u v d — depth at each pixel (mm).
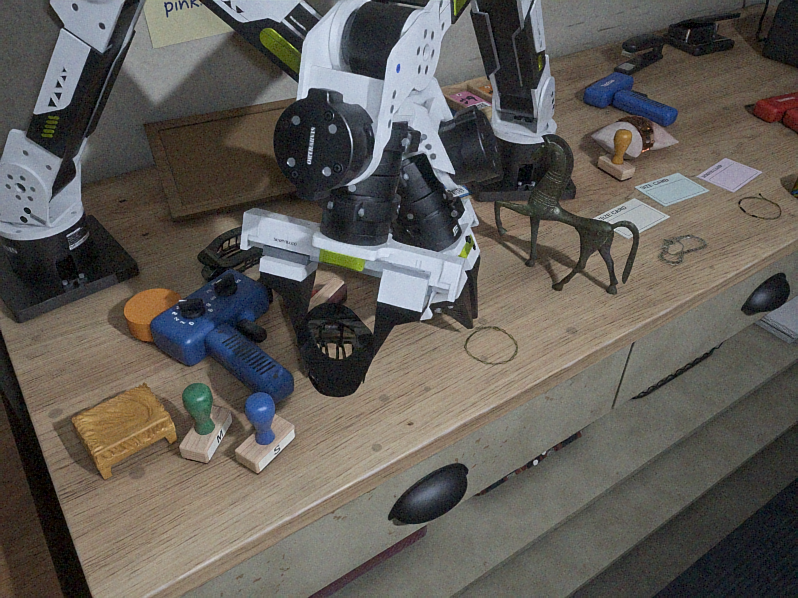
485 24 742
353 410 655
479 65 1291
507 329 749
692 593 1443
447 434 640
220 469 601
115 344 721
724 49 1434
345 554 684
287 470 601
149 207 930
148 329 703
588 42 1429
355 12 503
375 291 797
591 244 750
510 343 731
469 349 723
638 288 808
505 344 730
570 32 1383
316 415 650
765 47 1395
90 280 778
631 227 723
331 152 449
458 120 602
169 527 556
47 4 835
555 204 757
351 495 600
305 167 460
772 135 1130
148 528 555
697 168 1038
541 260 849
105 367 695
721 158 1064
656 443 1243
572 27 1378
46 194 705
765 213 941
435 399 668
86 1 569
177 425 638
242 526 558
